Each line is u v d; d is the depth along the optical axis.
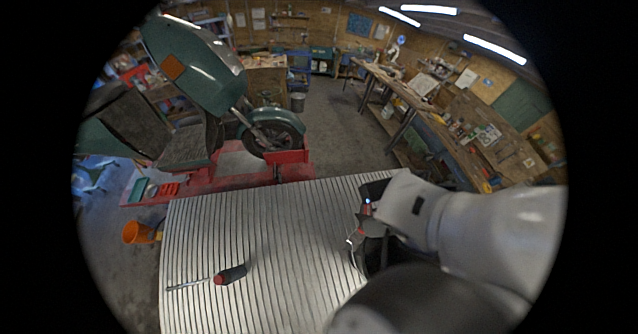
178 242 0.448
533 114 0.909
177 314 0.292
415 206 0.111
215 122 0.601
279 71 1.450
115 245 0.721
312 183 0.699
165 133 0.594
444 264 0.087
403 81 1.699
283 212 0.603
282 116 0.652
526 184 1.053
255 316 0.366
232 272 0.350
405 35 2.522
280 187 0.664
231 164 0.949
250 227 0.546
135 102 0.352
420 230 0.106
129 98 0.313
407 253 0.446
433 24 1.474
